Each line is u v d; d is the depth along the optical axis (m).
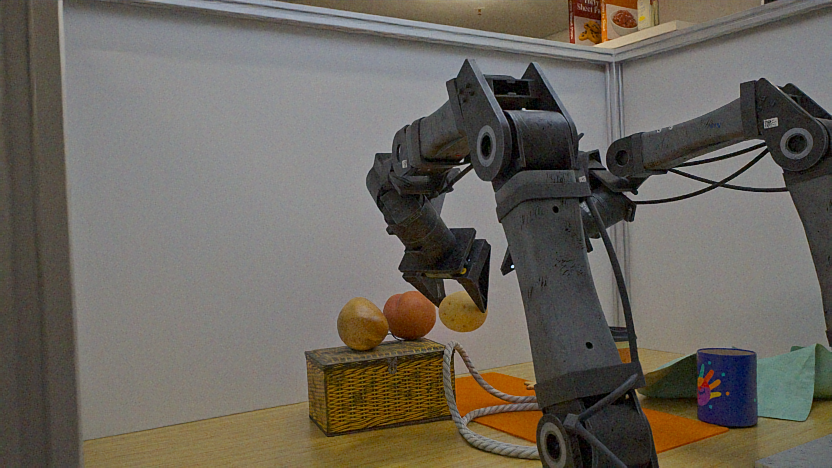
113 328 1.092
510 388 1.287
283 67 1.244
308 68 1.269
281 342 1.238
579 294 0.600
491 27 5.761
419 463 0.909
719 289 1.474
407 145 0.845
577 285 0.604
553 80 1.586
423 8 5.187
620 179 1.099
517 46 1.491
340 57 1.303
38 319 0.251
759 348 1.405
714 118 0.923
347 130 1.310
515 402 1.173
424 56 1.402
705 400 1.023
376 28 1.310
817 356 1.124
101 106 1.085
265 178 1.225
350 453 0.960
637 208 1.645
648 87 1.605
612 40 2.381
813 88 1.295
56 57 0.249
